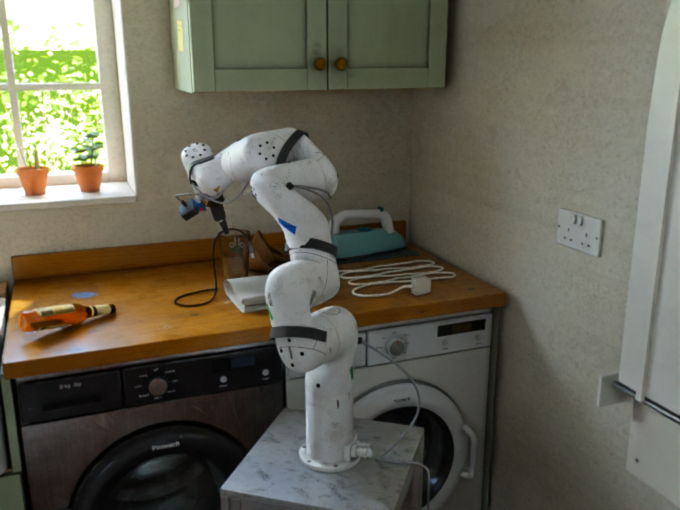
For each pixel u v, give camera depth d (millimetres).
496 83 1901
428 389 1931
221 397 1743
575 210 1663
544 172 1753
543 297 1806
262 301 1791
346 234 2208
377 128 2332
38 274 2039
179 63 1937
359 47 1934
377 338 1861
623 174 1511
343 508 1285
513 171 1871
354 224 2389
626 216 1515
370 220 2407
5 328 1820
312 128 2251
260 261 2041
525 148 1814
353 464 1413
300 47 1875
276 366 1772
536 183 1787
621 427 1594
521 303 1896
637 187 1478
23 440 1591
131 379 1643
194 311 1778
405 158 2397
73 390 1600
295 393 1816
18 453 1579
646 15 1413
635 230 1418
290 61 1874
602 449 1660
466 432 1977
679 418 1366
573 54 1617
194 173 1670
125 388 1643
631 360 1464
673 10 1282
